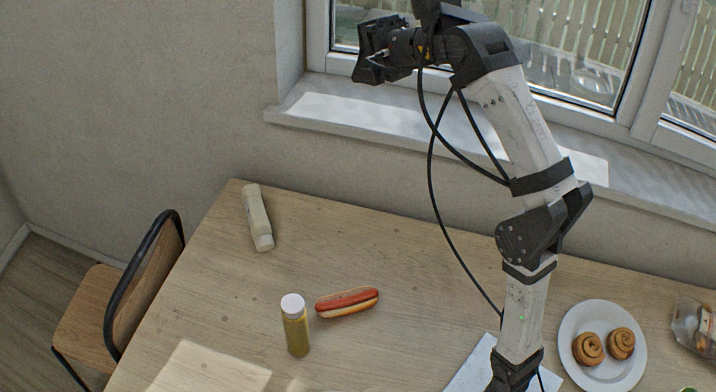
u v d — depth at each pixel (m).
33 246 1.912
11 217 1.823
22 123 1.354
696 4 0.592
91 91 1.132
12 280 1.756
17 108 1.301
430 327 0.902
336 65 1.074
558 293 0.956
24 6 0.952
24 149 1.472
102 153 1.318
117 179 1.390
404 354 0.860
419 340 0.882
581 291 0.958
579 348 0.821
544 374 0.805
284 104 1.003
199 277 0.970
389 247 1.043
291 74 1.022
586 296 0.948
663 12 0.696
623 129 0.937
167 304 0.917
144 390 0.775
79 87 1.133
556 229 0.511
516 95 0.507
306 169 1.114
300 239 1.053
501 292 0.961
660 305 0.918
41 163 1.495
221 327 0.888
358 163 1.054
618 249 0.987
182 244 1.113
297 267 0.999
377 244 1.048
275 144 1.085
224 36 0.903
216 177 1.232
